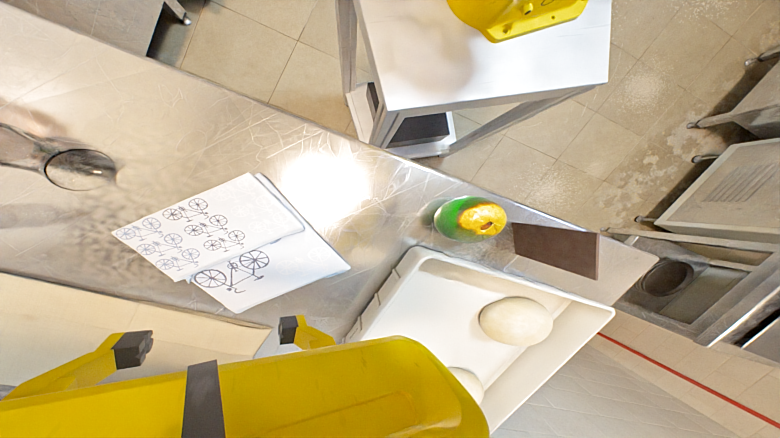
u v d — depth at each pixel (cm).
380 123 46.8
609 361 137.8
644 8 101.2
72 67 22.4
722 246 90.9
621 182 127.6
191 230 27.3
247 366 10.0
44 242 27.2
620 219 135.3
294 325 14.5
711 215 106.5
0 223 26.1
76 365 9.5
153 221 26.3
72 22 57.3
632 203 132.7
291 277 30.8
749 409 92.9
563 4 35.3
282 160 27.2
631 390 107.1
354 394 9.4
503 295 36.1
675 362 122.4
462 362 39.8
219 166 26.7
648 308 134.6
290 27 89.9
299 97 97.7
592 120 114.7
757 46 111.9
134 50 71.9
